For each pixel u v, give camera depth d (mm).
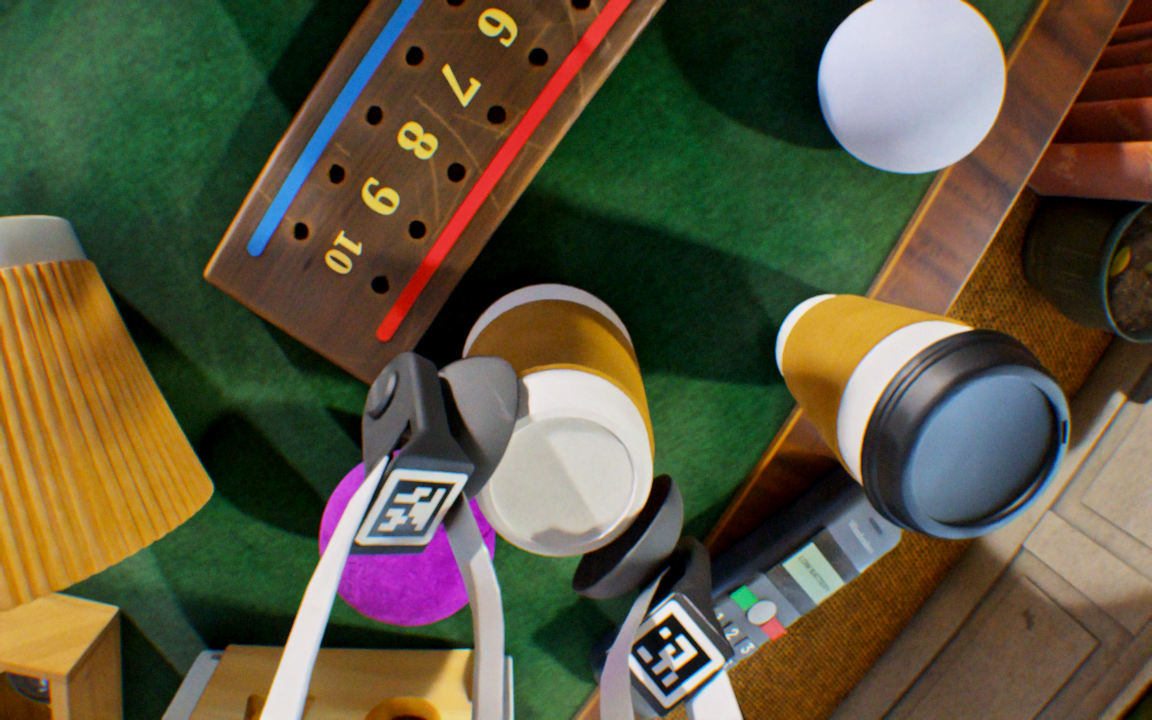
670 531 153
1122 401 1078
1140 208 831
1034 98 247
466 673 272
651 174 237
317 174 205
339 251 213
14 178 205
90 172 209
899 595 1262
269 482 252
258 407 242
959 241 261
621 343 200
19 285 164
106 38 197
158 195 215
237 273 210
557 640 293
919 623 1261
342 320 220
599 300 234
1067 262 923
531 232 237
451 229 216
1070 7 238
